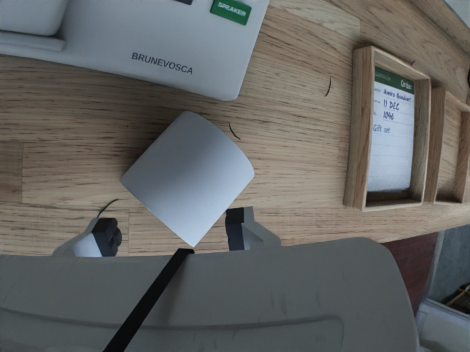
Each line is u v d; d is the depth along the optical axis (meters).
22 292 0.104
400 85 0.361
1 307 0.095
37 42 0.152
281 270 0.110
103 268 0.118
